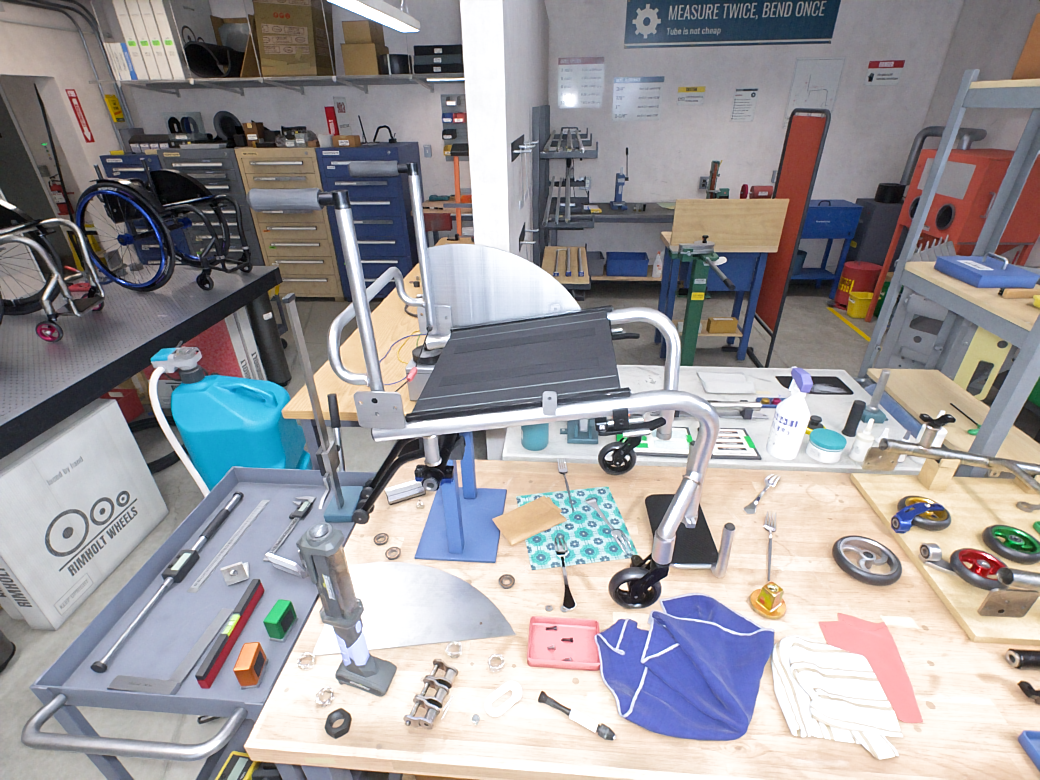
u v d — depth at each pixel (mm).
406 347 2203
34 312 2713
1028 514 1191
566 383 857
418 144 5133
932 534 1141
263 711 846
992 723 813
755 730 810
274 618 1050
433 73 4229
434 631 967
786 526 1194
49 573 1966
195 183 3063
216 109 5140
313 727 823
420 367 1743
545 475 1370
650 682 876
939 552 1048
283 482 1517
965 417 1551
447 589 1050
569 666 894
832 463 1397
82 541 2101
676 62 4647
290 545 1307
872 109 4708
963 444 1431
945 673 885
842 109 4726
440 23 4640
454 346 1091
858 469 1379
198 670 977
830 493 1291
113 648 1045
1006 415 1266
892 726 809
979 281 1420
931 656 912
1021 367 1215
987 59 4026
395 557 1120
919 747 785
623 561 1110
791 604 1010
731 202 3351
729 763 770
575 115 4919
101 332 2455
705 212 3394
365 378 816
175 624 1112
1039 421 3177
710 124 4868
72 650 1016
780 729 810
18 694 1785
